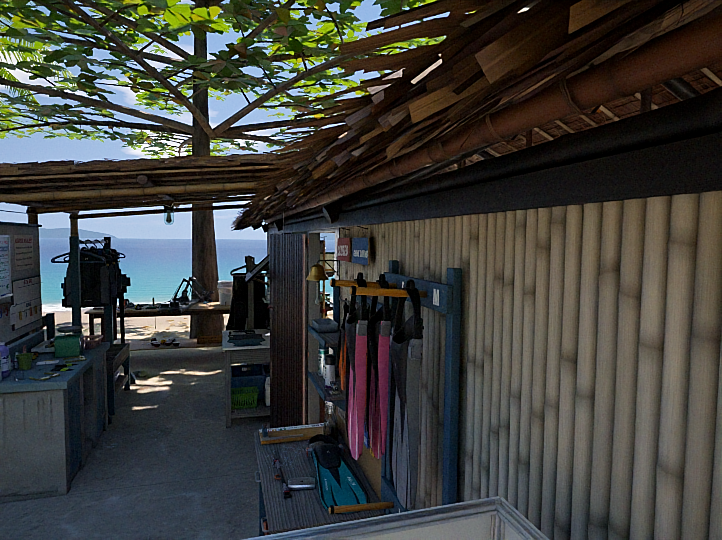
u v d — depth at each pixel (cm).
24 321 402.8
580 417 90.1
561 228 95.3
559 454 95.8
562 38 49.3
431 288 138.8
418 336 133.5
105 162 342.4
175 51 783.9
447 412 133.7
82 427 384.4
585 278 88.6
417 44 832.4
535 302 103.0
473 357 129.3
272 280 440.4
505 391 114.3
